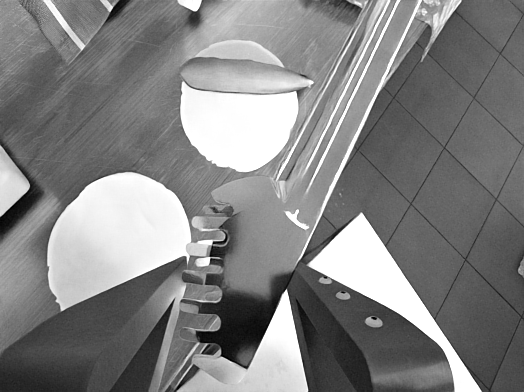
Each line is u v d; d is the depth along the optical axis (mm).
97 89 418
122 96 420
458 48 1640
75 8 430
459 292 1347
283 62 462
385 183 1417
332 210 1358
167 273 116
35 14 426
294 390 544
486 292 1363
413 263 1351
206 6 467
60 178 387
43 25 418
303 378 550
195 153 415
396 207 1398
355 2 487
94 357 67
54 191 383
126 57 433
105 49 432
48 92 409
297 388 545
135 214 388
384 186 1413
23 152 388
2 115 395
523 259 1402
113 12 446
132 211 388
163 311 110
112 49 434
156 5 457
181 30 453
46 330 74
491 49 1667
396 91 1533
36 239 368
